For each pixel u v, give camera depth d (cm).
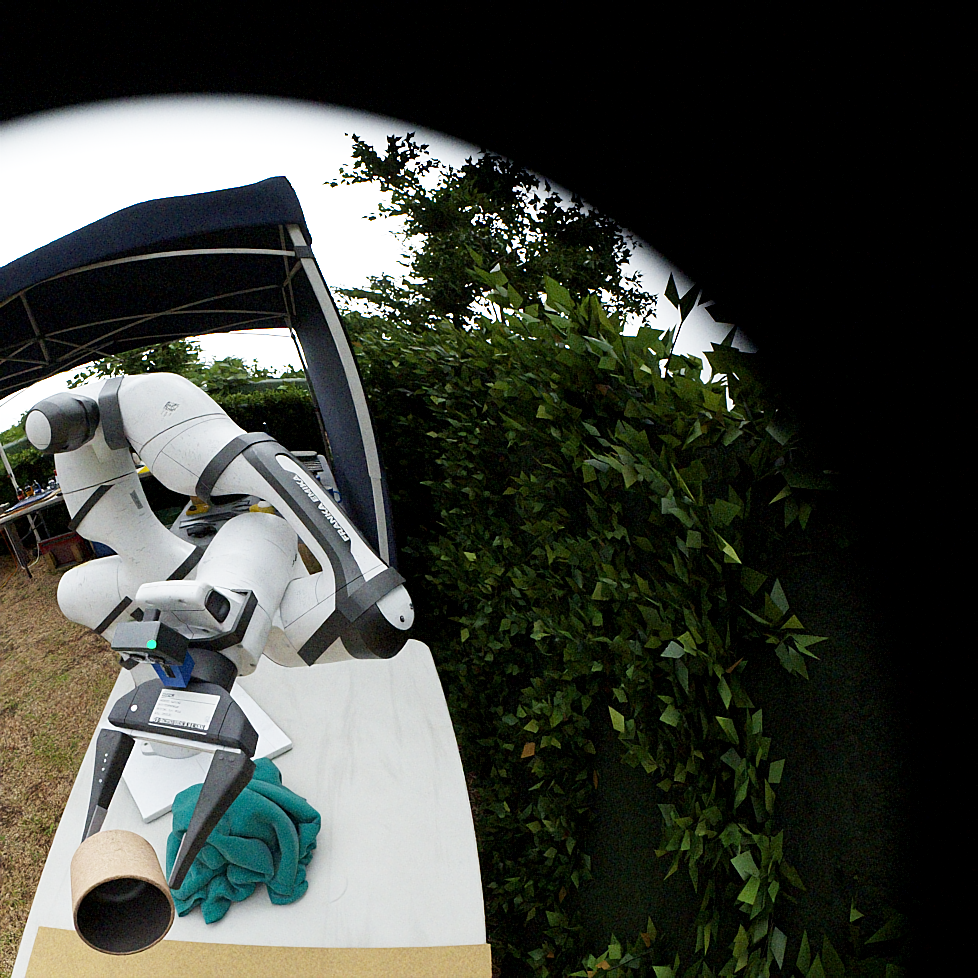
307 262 27.0
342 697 93.4
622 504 25.3
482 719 128.2
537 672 86.5
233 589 38.6
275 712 94.8
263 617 40.3
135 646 33.6
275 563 40.2
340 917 68.2
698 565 14.0
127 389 31.1
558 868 69.4
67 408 33.1
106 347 210.3
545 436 28.0
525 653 89.7
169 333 197.0
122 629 34.4
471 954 59.1
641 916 43.4
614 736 53.4
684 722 24.4
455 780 76.4
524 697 76.8
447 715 85.0
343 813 78.1
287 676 100.4
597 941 58.5
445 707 86.2
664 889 36.9
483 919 61.8
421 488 144.5
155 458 36.8
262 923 70.6
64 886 82.3
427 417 97.8
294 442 321.7
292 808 70.3
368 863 72.0
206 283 89.9
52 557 366.1
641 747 33.7
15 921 170.7
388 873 70.2
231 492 38.0
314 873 73.3
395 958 62.3
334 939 66.6
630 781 48.9
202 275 78.0
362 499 165.2
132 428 34.7
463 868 67.2
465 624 93.4
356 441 127.5
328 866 73.4
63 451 40.4
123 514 54.7
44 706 244.5
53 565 368.6
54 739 225.3
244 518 40.5
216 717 37.8
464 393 49.4
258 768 75.8
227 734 37.0
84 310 127.1
